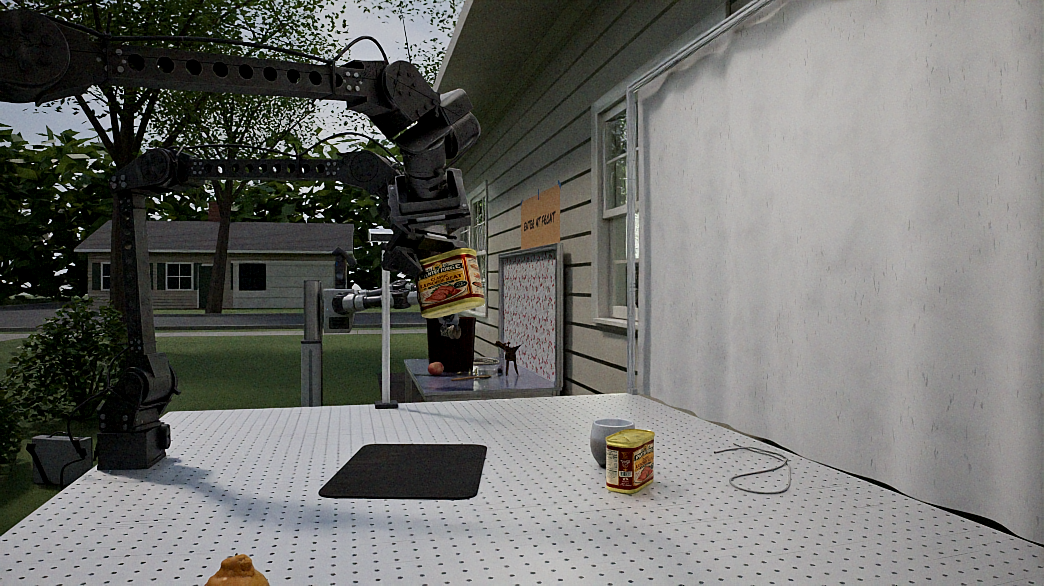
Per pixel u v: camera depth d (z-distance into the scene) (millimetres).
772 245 1364
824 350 1191
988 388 892
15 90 527
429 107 824
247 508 954
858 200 1119
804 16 1240
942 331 952
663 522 907
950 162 942
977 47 896
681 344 1743
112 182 1138
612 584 720
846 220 1143
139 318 1155
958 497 926
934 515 909
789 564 761
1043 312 794
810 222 1226
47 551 775
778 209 1337
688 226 1707
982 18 885
